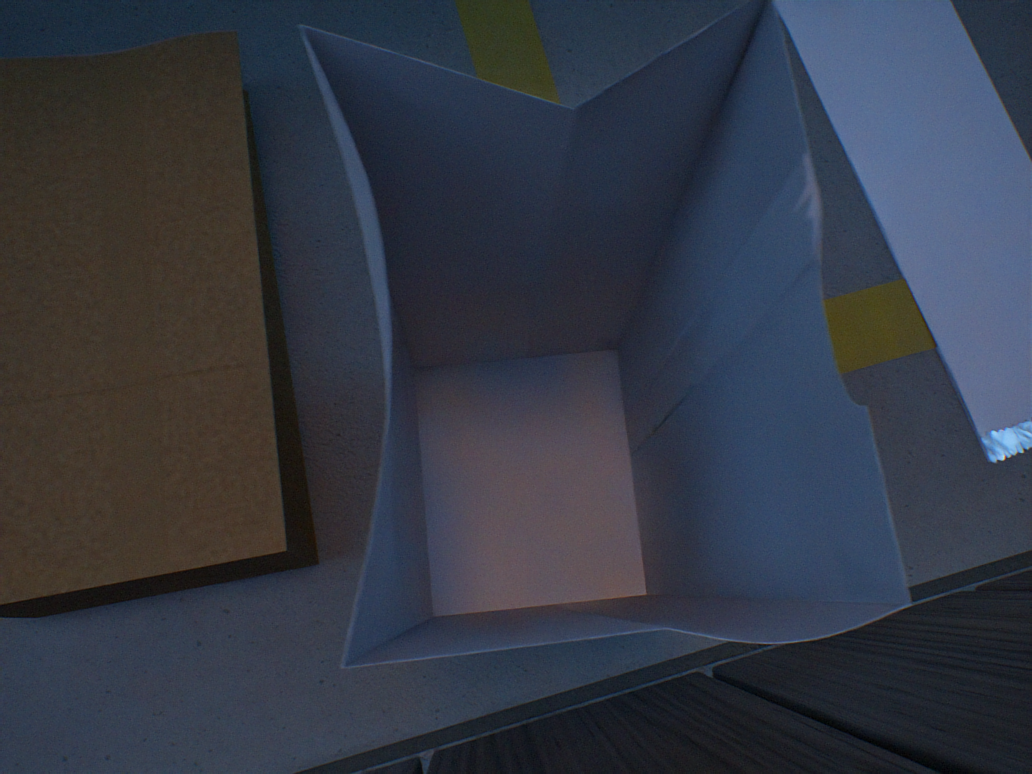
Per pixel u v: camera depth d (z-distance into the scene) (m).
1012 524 0.538
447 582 0.518
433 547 0.522
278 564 0.479
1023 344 0.557
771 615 0.250
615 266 0.403
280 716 0.502
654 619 0.315
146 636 0.507
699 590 0.384
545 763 0.355
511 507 0.528
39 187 0.474
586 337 0.522
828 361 0.214
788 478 0.254
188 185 0.478
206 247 0.468
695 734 0.330
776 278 0.241
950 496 0.540
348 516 0.524
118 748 0.496
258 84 0.575
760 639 0.196
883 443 0.545
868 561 0.207
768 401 0.262
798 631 0.204
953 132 0.584
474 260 0.369
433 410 0.537
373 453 0.532
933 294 0.562
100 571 0.422
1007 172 0.581
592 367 0.546
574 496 0.530
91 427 0.441
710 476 0.342
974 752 0.223
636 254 0.390
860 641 0.423
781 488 0.261
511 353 0.533
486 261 0.369
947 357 0.553
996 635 0.350
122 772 0.493
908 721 0.267
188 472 0.437
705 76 0.245
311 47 0.218
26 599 0.417
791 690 0.358
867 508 0.204
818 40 0.595
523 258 0.360
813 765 0.251
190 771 0.495
